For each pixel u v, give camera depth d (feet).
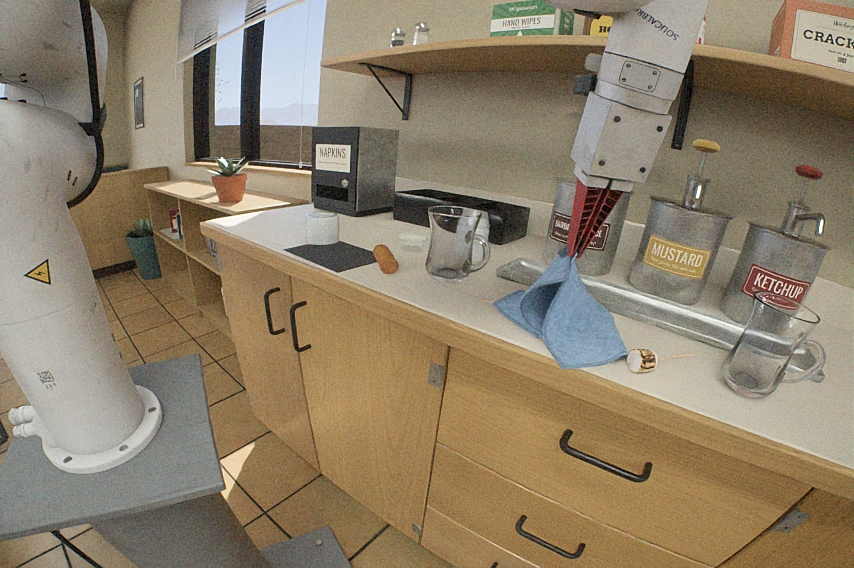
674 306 1.867
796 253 1.431
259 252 2.292
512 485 1.805
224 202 4.649
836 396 1.108
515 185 3.190
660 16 0.663
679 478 1.226
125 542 0.797
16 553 1.828
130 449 0.785
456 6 2.791
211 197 5.043
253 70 5.491
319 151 3.186
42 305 0.560
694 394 1.142
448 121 3.330
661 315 1.753
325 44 3.837
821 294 1.915
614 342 1.396
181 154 7.516
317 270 1.961
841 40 1.055
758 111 1.845
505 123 3.020
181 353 5.469
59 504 0.584
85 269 0.680
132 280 7.932
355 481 2.952
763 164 1.962
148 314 6.493
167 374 1.155
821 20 1.070
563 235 2.221
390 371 2.052
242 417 4.386
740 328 1.666
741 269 1.746
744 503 1.071
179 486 0.752
